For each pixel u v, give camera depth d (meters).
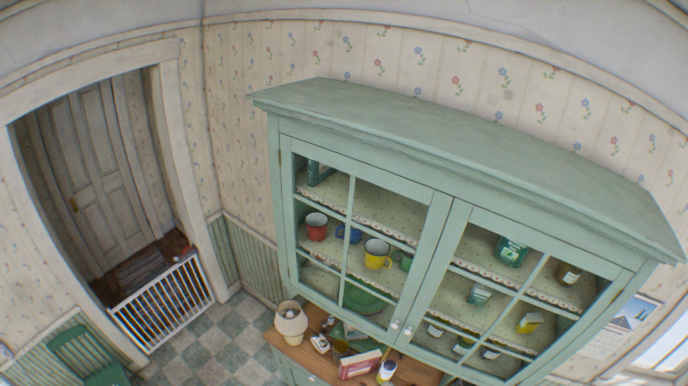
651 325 0.570
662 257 0.304
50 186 1.428
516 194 0.479
